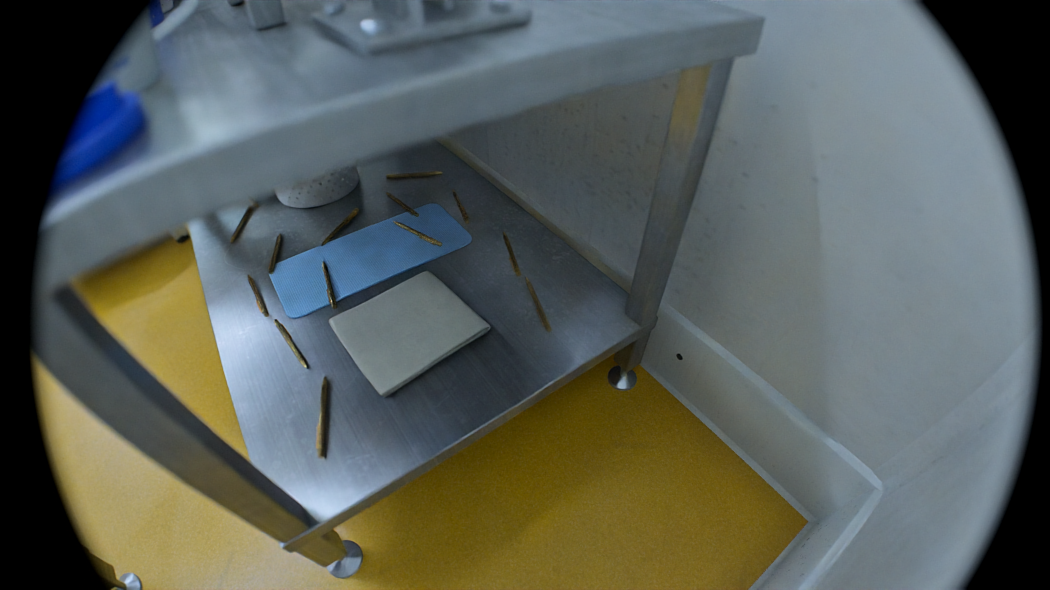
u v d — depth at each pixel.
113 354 0.254
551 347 0.698
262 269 0.819
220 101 0.239
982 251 0.365
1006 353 0.376
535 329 0.723
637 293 0.693
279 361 0.675
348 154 0.250
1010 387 0.377
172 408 0.310
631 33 0.320
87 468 0.731
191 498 0.714
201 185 0.210
